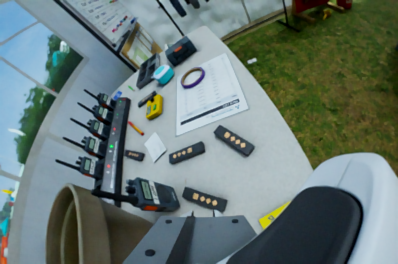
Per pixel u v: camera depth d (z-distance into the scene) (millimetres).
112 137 530
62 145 579
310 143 828
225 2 1329
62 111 634
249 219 239
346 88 793
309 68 1034
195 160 355
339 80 851
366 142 616
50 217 225
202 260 68
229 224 115
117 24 827
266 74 1247
